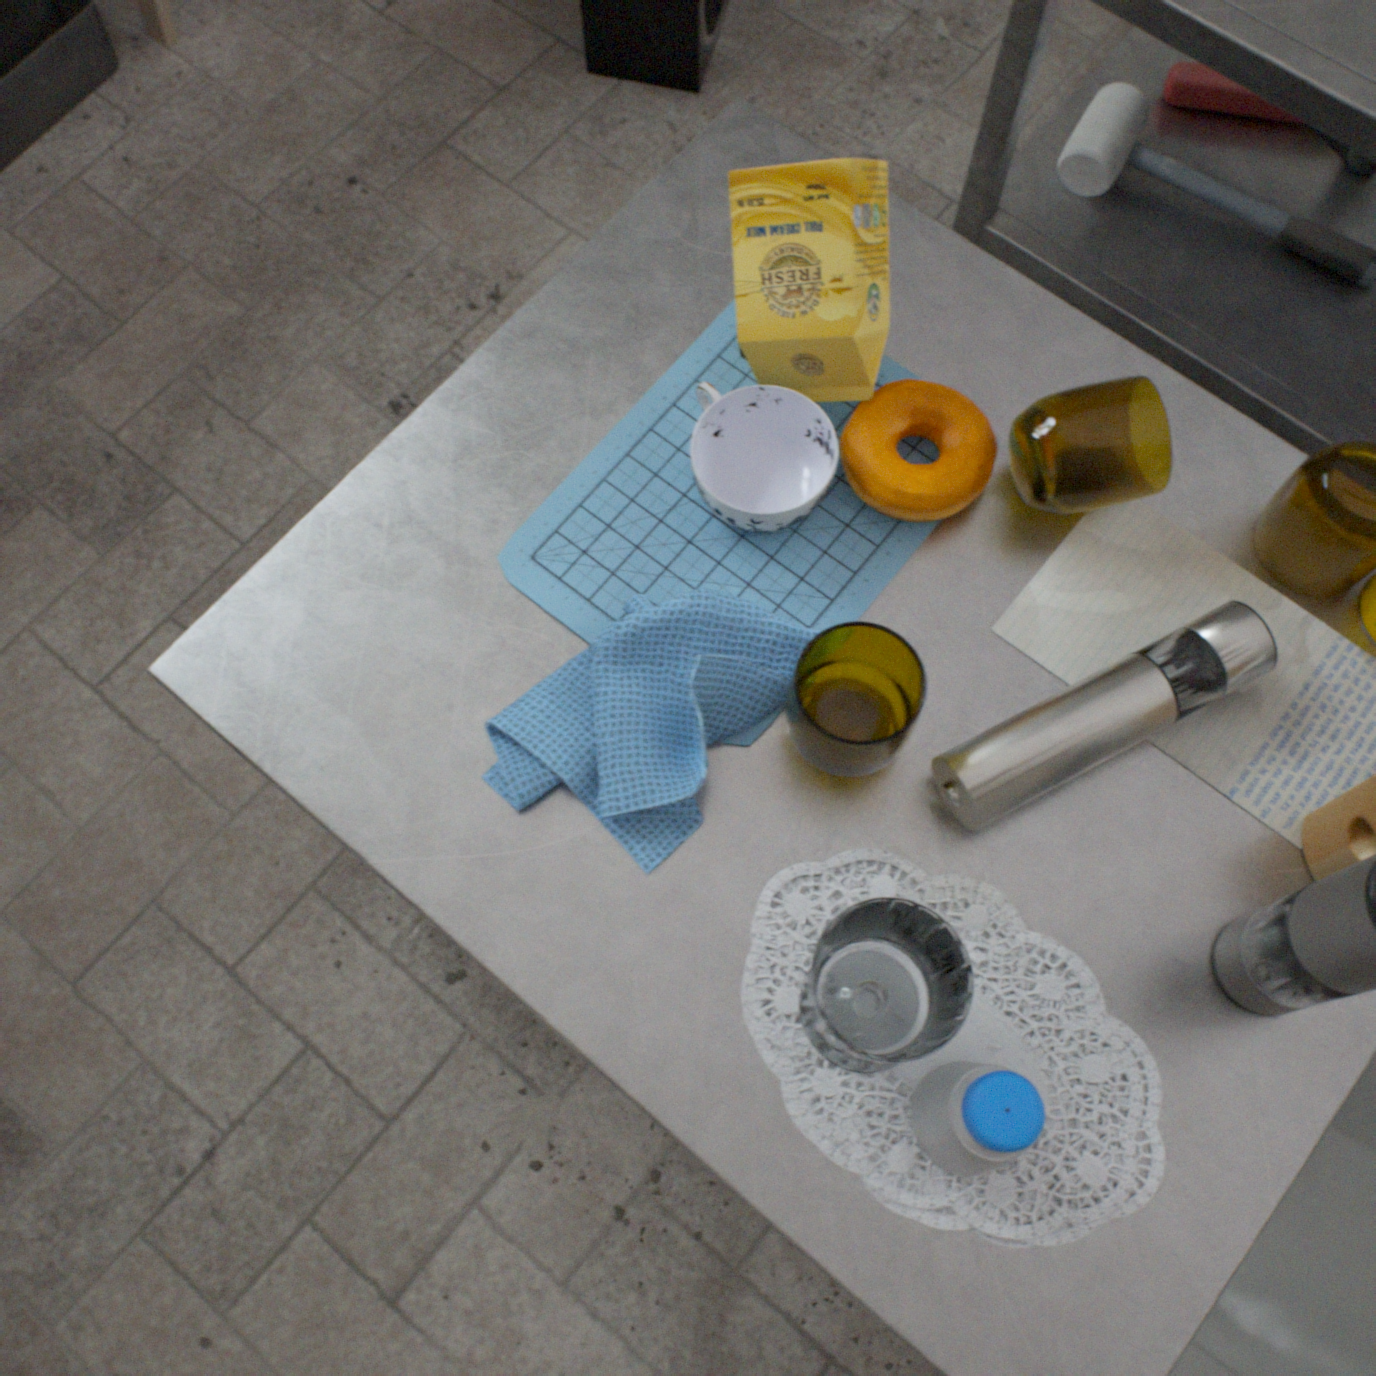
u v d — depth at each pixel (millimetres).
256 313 1660
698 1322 1245
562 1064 1330
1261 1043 731
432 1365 1235
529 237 1695
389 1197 1289
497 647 823
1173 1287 689
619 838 776
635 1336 1242
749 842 776
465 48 1812
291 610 835
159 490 1572
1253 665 763
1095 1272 692
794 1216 705
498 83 1788
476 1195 1288
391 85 1790
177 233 1707
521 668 818
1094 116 1188
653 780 765
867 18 1820
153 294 1674
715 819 782
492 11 1836
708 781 790
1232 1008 738
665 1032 740
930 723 800
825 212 771
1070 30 1808
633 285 916
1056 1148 712
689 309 908
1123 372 883
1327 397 1141
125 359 1639
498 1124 1311
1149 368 884
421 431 879
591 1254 1268
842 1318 1245
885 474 817
